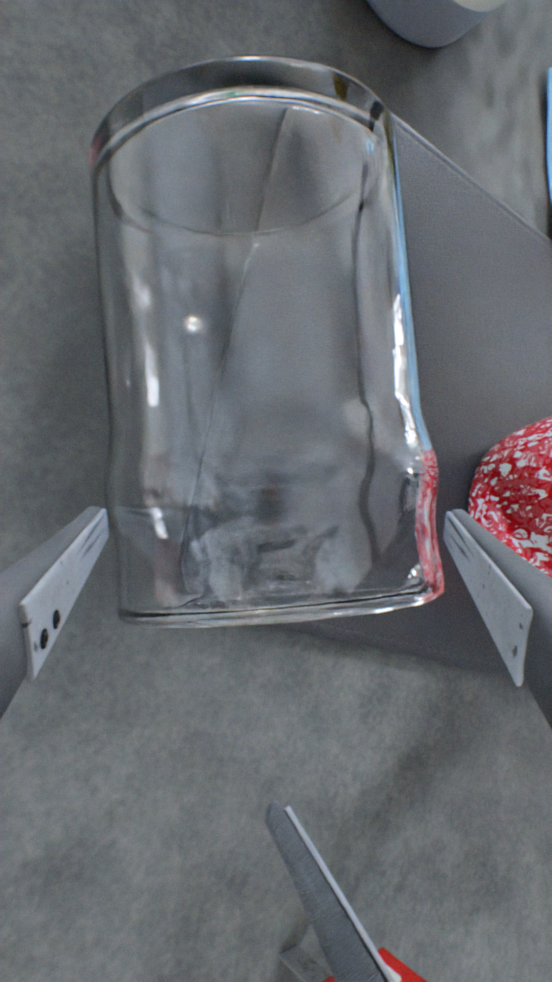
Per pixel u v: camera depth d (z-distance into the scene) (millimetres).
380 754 258
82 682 196
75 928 192
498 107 317
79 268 201
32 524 190
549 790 314
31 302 193
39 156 196
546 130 337
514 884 297
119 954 199
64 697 193
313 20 257
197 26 228
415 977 210
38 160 196
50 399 195
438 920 271
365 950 111
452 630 277
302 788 237
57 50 201
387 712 261
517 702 305
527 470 254
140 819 204
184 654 214
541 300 322
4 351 188
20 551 188
